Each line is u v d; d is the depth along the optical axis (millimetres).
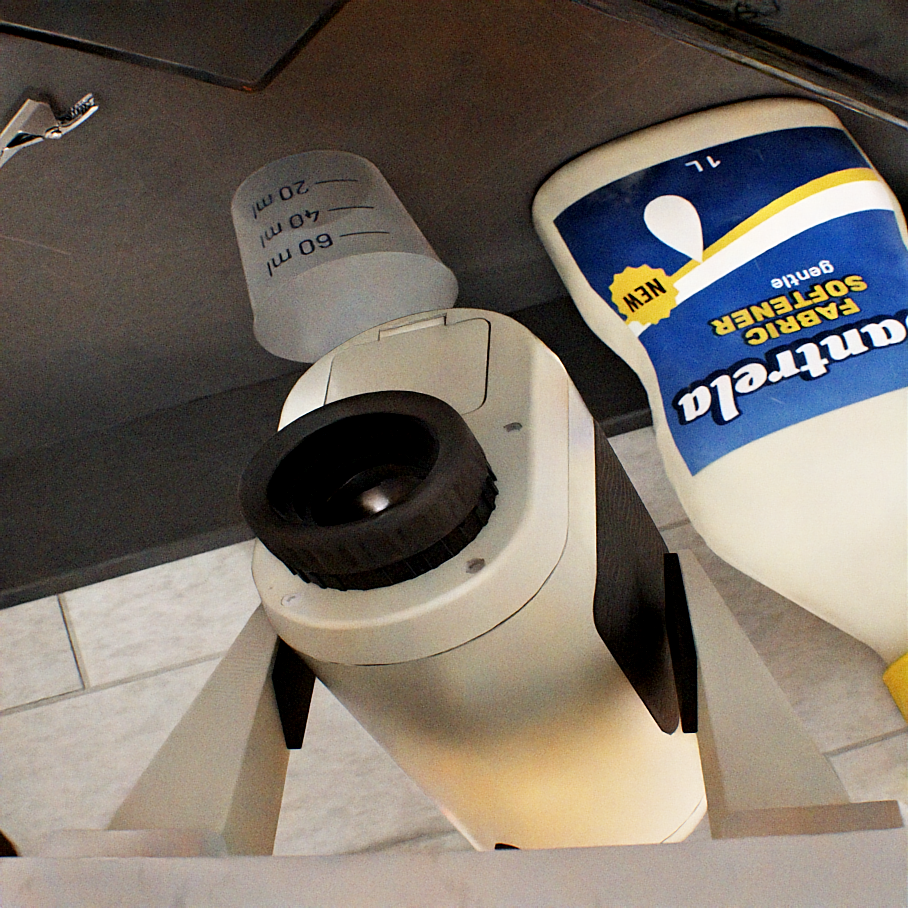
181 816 189
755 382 441
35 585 538
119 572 546
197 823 187
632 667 232
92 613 548
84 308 503
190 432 561
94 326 513
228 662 225
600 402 546
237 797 195
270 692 223
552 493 219
